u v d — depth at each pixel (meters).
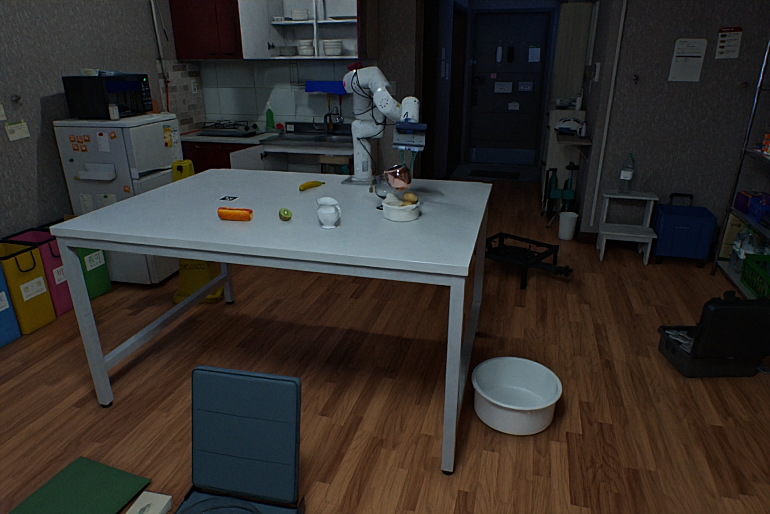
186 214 2.199
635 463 2.042
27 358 2.775
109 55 3.828
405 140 2.076
